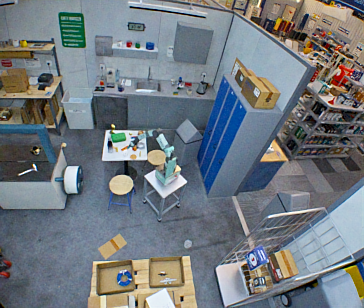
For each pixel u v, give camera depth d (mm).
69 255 2480
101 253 2581
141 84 4102
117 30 3427
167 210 2982
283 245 2343
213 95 4193
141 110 4026
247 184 3514
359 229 1470
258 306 2431
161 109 4090
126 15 3283
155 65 3998
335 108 3596
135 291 2234
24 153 2503
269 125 2475
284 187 3978
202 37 3484
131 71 3999
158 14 3363
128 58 3806
